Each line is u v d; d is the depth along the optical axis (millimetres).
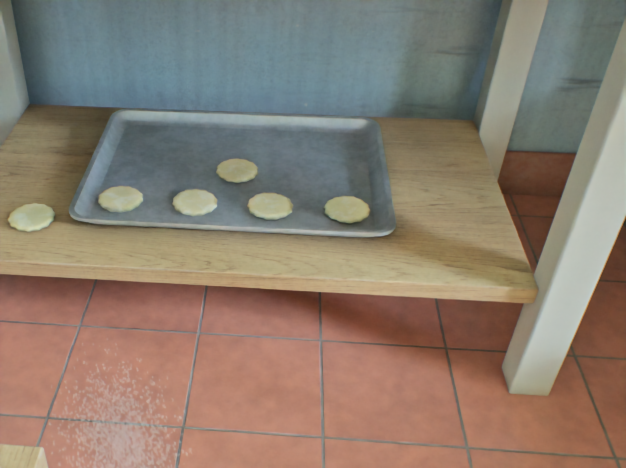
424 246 797
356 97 1062
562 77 1014
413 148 966
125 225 828
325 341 884
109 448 762
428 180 903
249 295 952
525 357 777
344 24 996
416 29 991
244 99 1080
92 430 780
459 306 932
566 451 755
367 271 763
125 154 952
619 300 939
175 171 918
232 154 950
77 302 943
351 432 776
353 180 898
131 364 856
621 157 619
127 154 952
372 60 1024
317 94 1064
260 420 789
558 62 1001
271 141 977
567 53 992
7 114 1052
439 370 845
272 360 860
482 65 1014
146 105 1102
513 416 791
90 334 896
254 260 779
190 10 1004
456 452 755
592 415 792
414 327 902
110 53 1054
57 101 1112
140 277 779
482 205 859
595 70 1003
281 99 1075
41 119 1038
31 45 1058
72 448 762
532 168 1102
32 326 908
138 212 847
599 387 823
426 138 987
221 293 955
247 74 1055
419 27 989
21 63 1039
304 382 832
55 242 807
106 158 938
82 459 751
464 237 809
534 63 1005
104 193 867
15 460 604
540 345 764
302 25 1002
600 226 665
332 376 839
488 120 988
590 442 763
